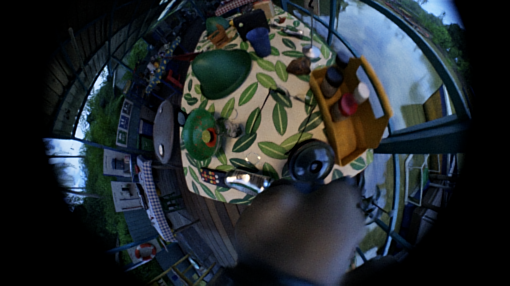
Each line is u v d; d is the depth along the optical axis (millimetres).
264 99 307
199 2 2428
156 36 2562
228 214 616
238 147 272
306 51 321
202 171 247
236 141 281
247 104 317
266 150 248
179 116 317
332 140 175
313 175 132
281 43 381
